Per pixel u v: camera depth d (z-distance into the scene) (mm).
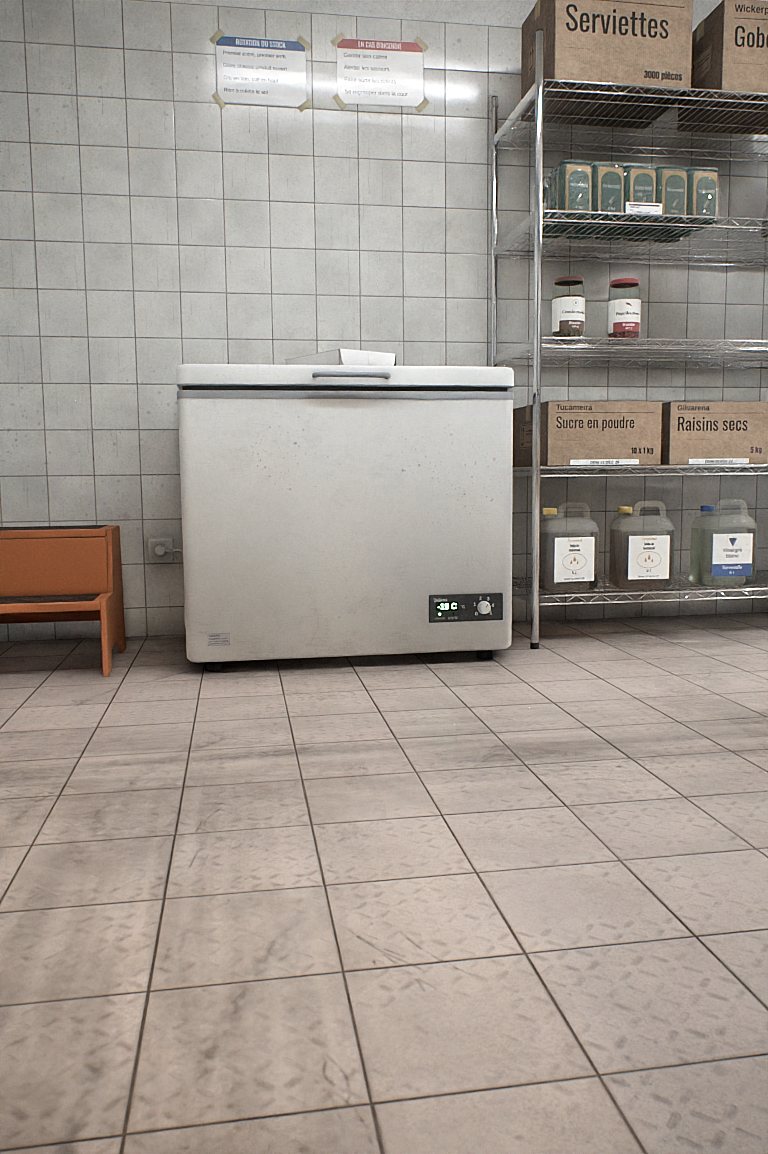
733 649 2741
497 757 1727
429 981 969
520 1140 737
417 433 2482
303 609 2483
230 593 2445
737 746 1781
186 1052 854
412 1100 786
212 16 2892
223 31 2903
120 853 1306
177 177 2928
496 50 3051
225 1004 931
